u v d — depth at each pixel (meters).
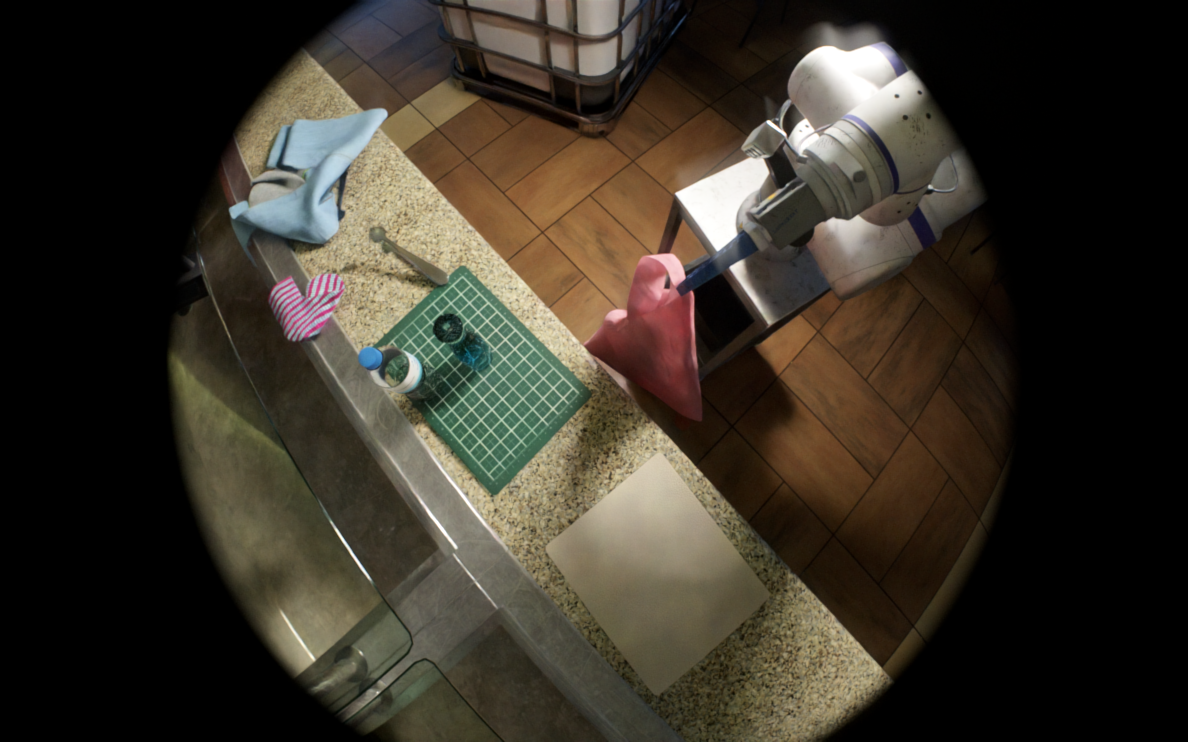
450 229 0.738
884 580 1.386
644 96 1.966
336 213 0.745
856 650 0.555
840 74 0.430
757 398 1.572
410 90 1.989
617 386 0.668
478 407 0.650
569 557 0.594
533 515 0.611
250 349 0.872
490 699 0.696
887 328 1.650
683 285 0.470
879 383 1.587
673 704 0.540
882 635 1.330
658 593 0.581
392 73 2.032
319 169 0.702
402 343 0.677
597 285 1.689
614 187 1.815
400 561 0.761
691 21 2.147
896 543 1.422
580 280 1.697
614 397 0.659
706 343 1.381
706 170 1.845
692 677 0.551
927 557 1.402
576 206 1.787
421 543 0.771
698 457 1.511
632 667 0.553
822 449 1.519
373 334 0.685
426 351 0.673
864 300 1.683
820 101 0.456
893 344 1.632
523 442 0.636
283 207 0.701
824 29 2.192
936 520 1.440
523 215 1.775
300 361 0.865
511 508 0.614
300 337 0.653
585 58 1.494
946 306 1.683
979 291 1.710
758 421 1.547
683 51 2.067
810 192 0.369
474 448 0.633
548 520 0.610
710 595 0.580
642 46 1.749
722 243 0.918
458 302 0.696
